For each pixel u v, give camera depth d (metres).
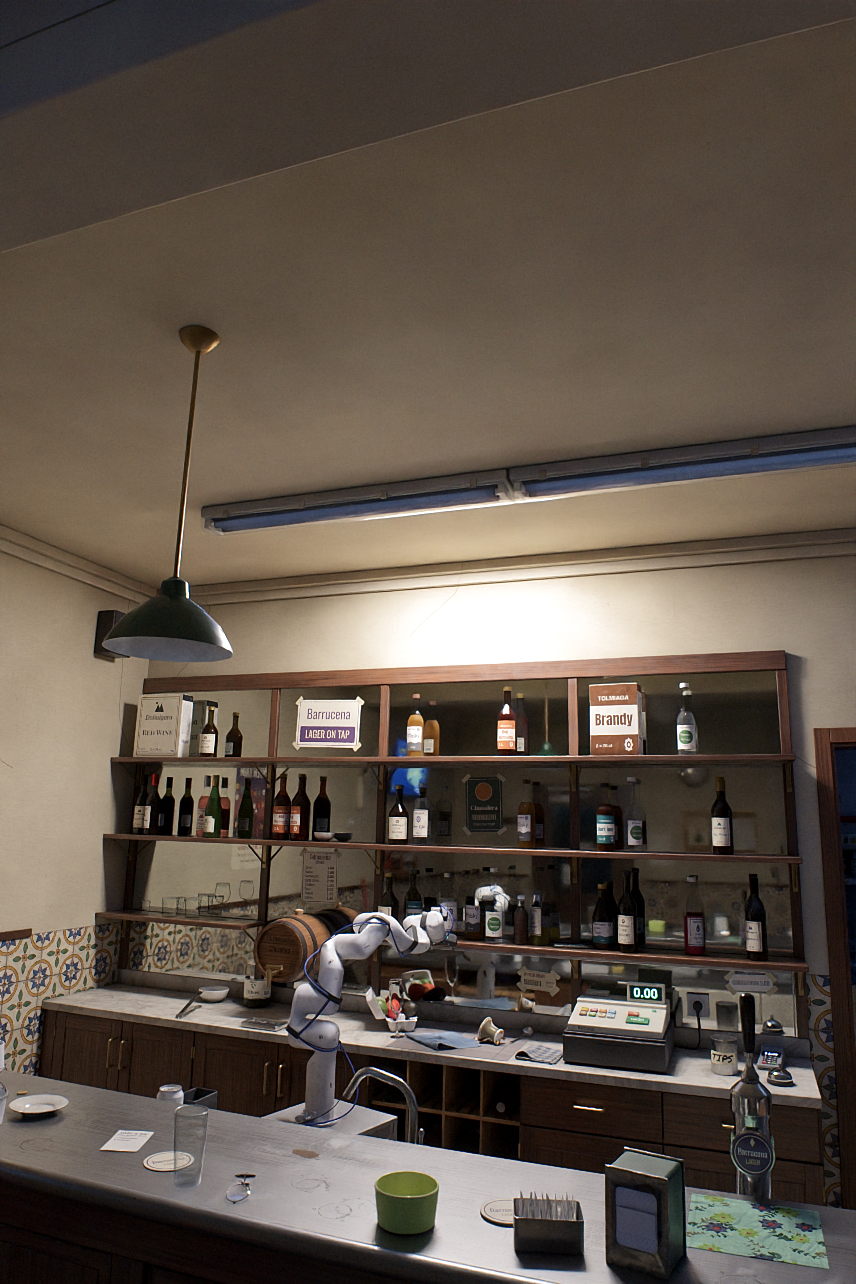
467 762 3.618
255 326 2.102
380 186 1.621
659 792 3.470
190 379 2.366
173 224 1.738
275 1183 1.505
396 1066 3.384
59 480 3.106
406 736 3.921
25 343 2.193
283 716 4.175
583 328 2.077
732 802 3.362
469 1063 3.009
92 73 1.115
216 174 1.280
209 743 4.122
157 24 1.089
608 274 1.867
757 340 2.102
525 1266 1.234
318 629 4.225
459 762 3.629
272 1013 3.631
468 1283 1.206
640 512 3.288
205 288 1.952
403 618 4.071
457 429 2.634
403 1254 1.261
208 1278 1.375
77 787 4.006
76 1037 3.631
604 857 3.286
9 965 3.561
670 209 1.660
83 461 2.933
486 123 1.464
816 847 3.228
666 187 1.602
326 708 4.099
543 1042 3.255
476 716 3.822
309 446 2.780
